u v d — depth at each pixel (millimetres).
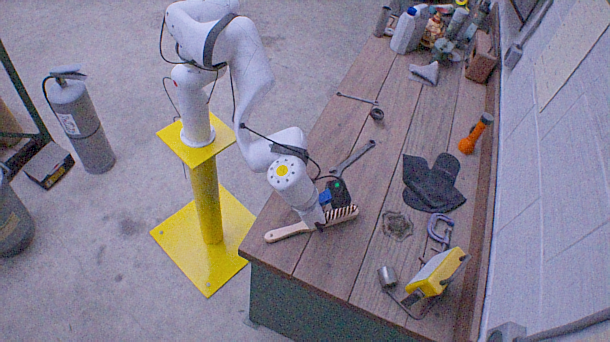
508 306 712
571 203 641
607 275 462
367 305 861
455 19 1615
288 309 1208
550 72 961
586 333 452
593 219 552
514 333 596
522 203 857
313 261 917
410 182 1098
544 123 902
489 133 1252
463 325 808
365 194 1075
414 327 840
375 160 1167
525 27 1382
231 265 1776
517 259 765
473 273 893
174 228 1854
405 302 844
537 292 631
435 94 1448
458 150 1257
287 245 935
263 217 977
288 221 980
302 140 737
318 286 877
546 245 672
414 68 1537
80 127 1686
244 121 739
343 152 1168
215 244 1834
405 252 969
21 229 1572
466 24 1927
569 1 982
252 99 704
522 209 844
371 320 960
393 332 962
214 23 652
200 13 702
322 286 878
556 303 558
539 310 599
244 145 737
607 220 514
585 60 777
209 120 1167
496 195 1047
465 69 1584
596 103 671
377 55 1565
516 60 1314
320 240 958
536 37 1199
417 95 1423
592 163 616
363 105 1331
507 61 1335
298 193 720
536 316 598
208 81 1025
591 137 650
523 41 1278
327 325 1160
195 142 1189
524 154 961
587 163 634
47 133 1964
